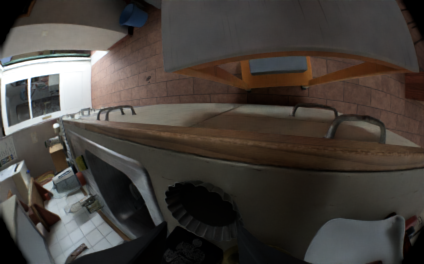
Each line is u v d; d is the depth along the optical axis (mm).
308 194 97
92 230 405
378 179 61
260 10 102
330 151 82
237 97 978
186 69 177
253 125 250
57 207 411
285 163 99
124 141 177
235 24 117
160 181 166
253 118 324
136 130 158
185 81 1100
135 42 1201
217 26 125
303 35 95
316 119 319
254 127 234
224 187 128
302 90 787
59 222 319
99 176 370
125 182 480
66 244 226
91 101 1987
